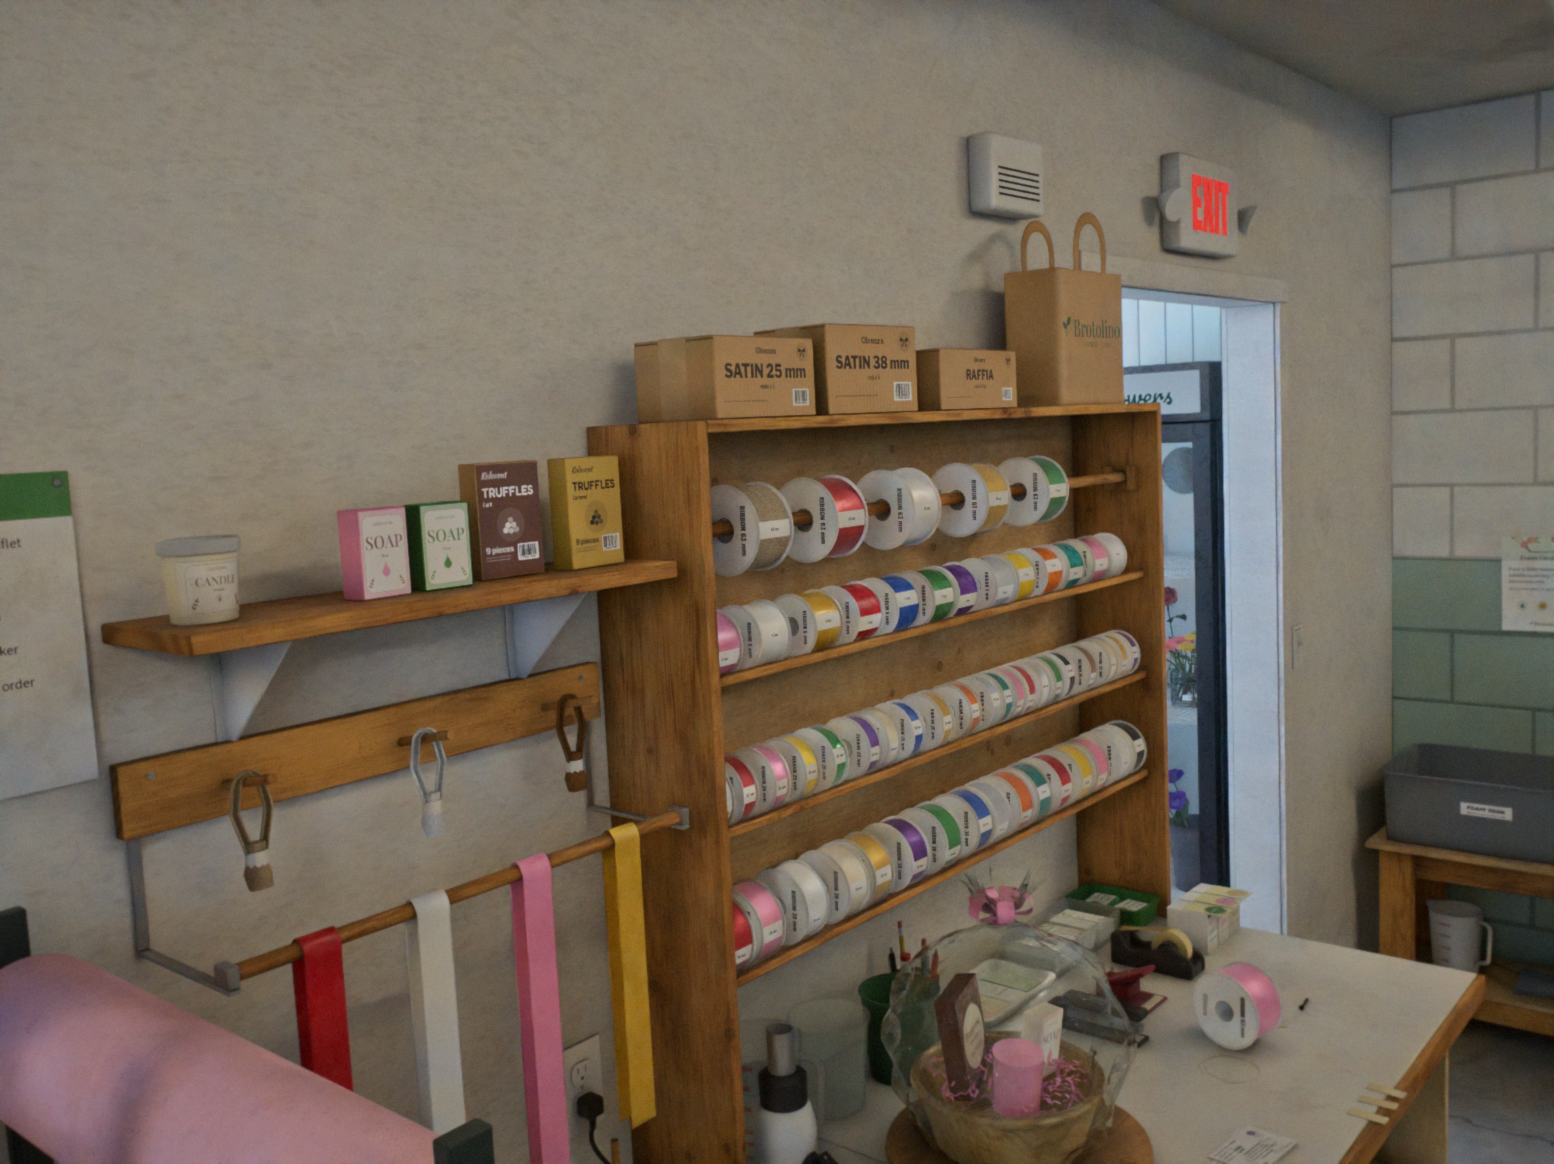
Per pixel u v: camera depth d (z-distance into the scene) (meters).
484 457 1.562
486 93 1.550
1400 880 3.952
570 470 1.501
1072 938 2.437
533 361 1.613
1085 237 2.660
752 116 1.900
